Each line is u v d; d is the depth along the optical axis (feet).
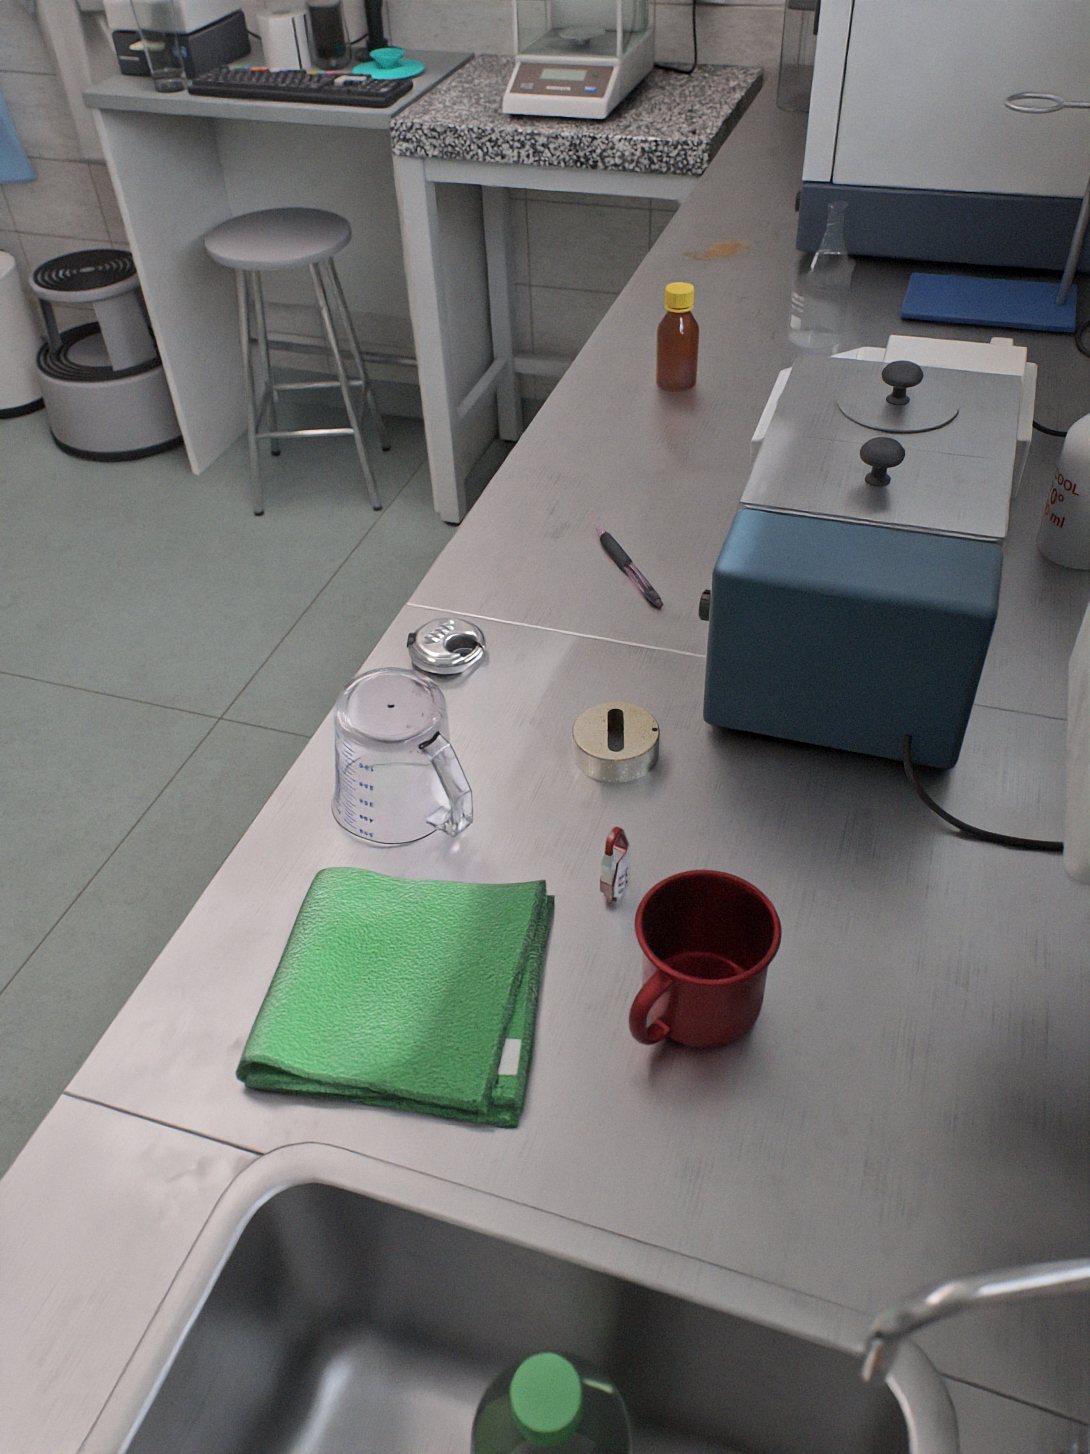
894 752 3.026
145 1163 2.354
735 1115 2.378
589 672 3.415
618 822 2.977
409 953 2.665
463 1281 2.390
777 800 3.012
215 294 9.915
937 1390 1.997
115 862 6.916
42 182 10.454
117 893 6.741
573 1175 2.298
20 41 9.670
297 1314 2.540
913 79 4.936
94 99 8.154
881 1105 2.383
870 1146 2.320
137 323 9.963
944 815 2.905
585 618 3.605
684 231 5.896
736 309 5.201
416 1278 2.456
